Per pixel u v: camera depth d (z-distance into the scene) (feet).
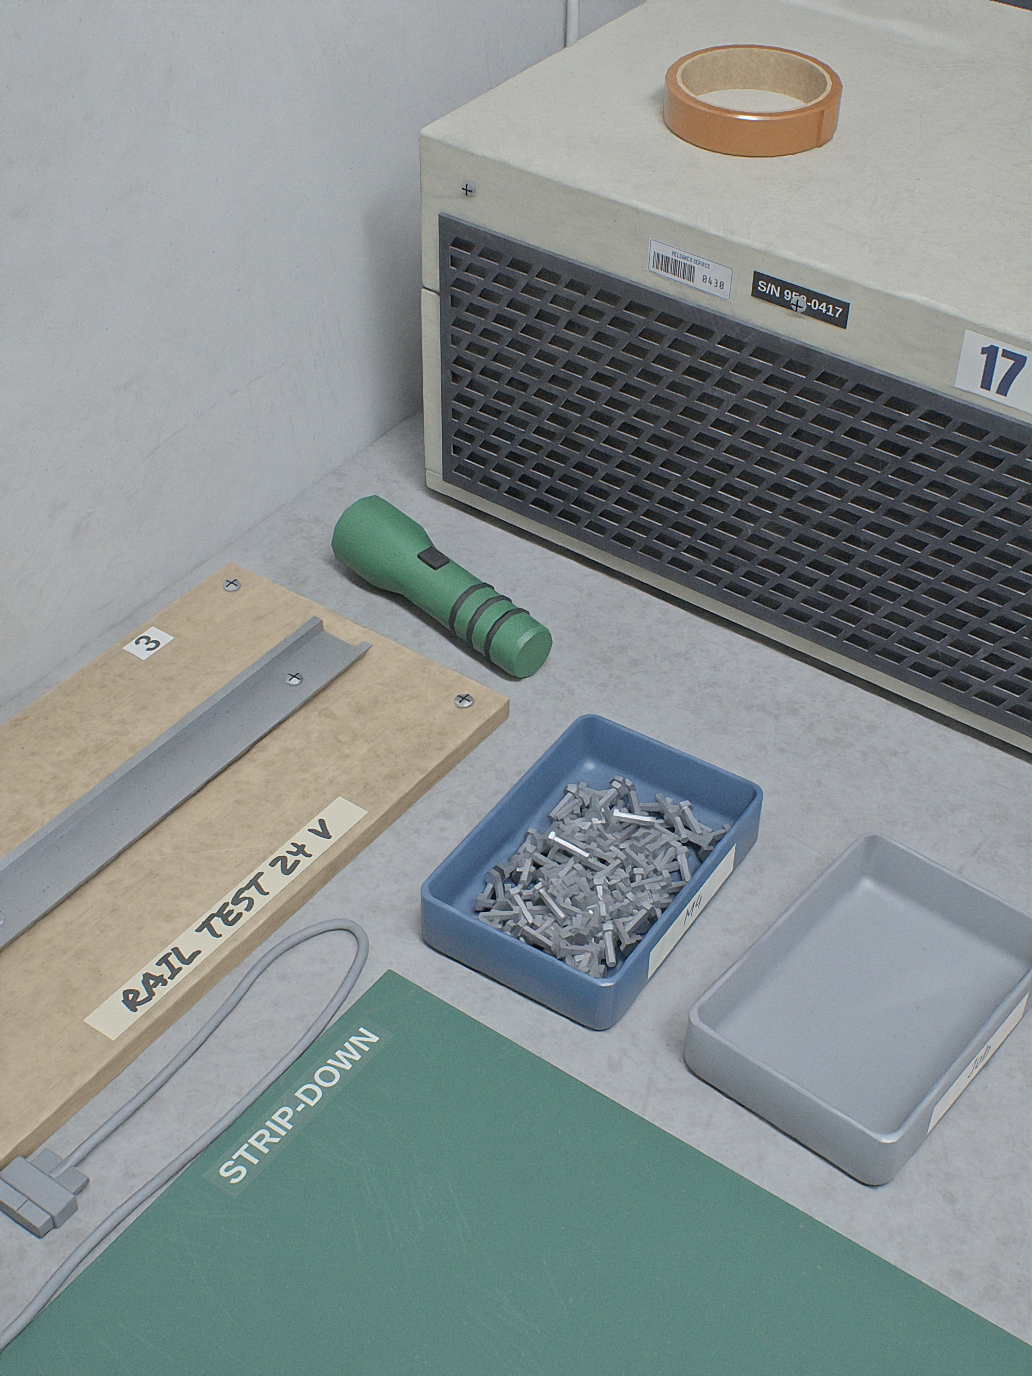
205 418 2.982
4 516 2.700
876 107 2.889
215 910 2.493
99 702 2.799
